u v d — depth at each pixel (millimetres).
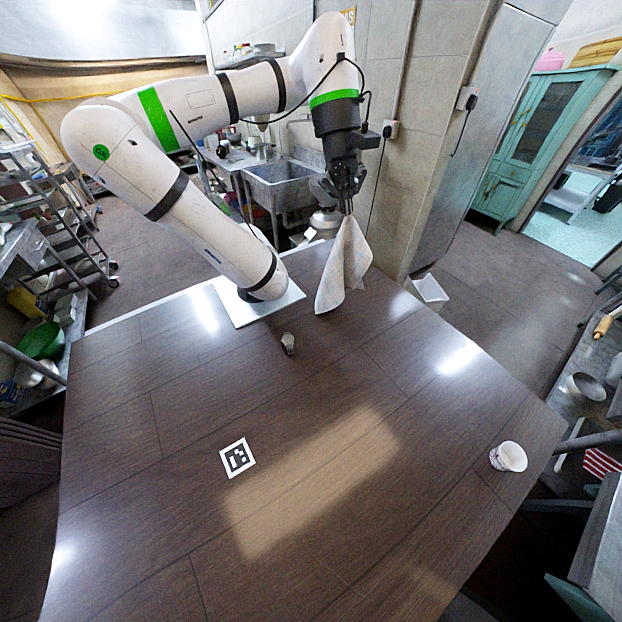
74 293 1703
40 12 2194
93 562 351
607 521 374
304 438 520
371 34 936
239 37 1793
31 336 1283
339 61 330
